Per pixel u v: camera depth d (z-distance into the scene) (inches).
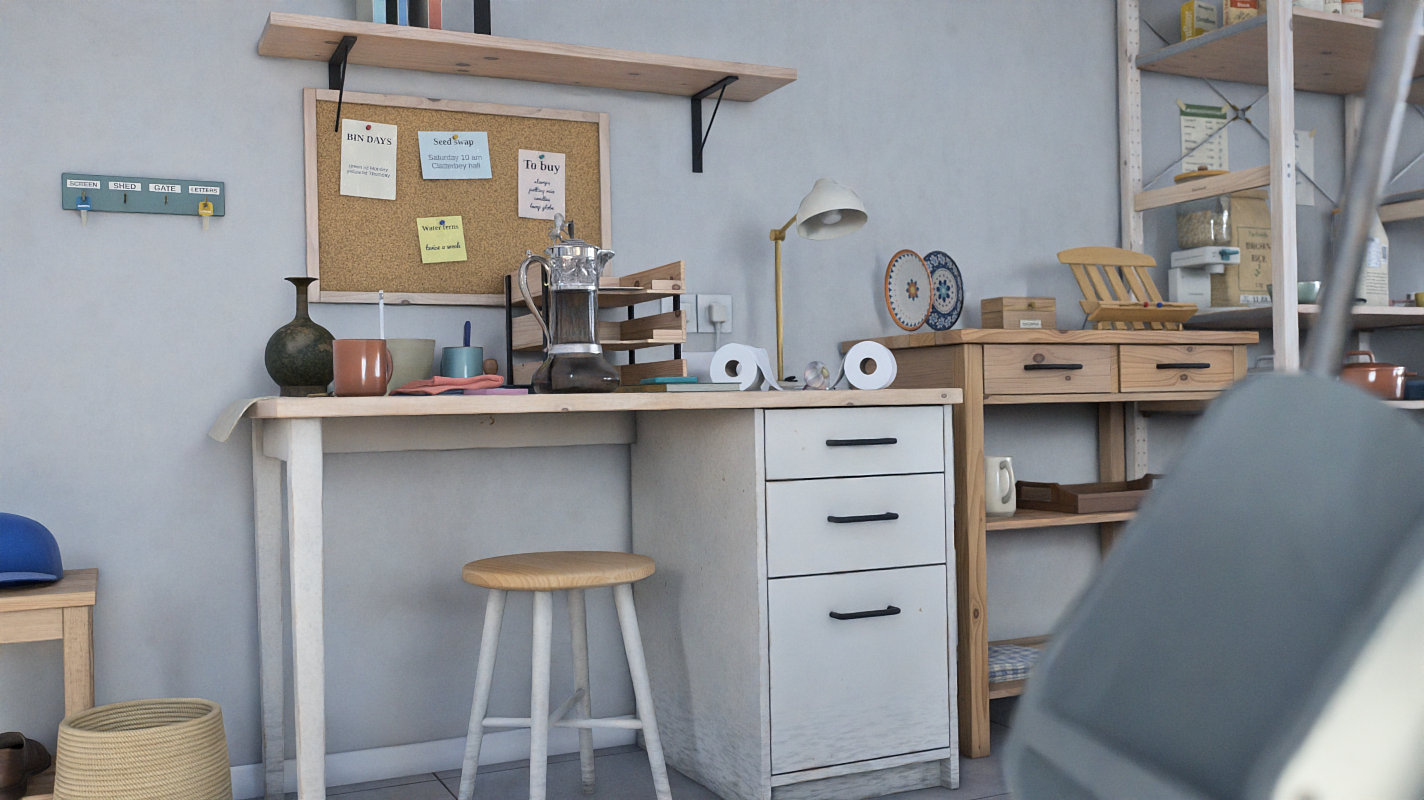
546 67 99.14
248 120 93.99
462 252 100.20
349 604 96.90
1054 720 25.75
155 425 91.17
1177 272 128.16
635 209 107.15
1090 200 128.34
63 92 88.77
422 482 99.34
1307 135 141.69
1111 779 23.00
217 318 92.99
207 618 92.58
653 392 83.88
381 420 95.57
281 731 91.84
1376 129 30.25
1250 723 27.60
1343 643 19.37
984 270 122.64
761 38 112.38
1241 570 27.57
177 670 91.70
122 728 76.60
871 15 117.30
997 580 123.09
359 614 97.22
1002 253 123.57
